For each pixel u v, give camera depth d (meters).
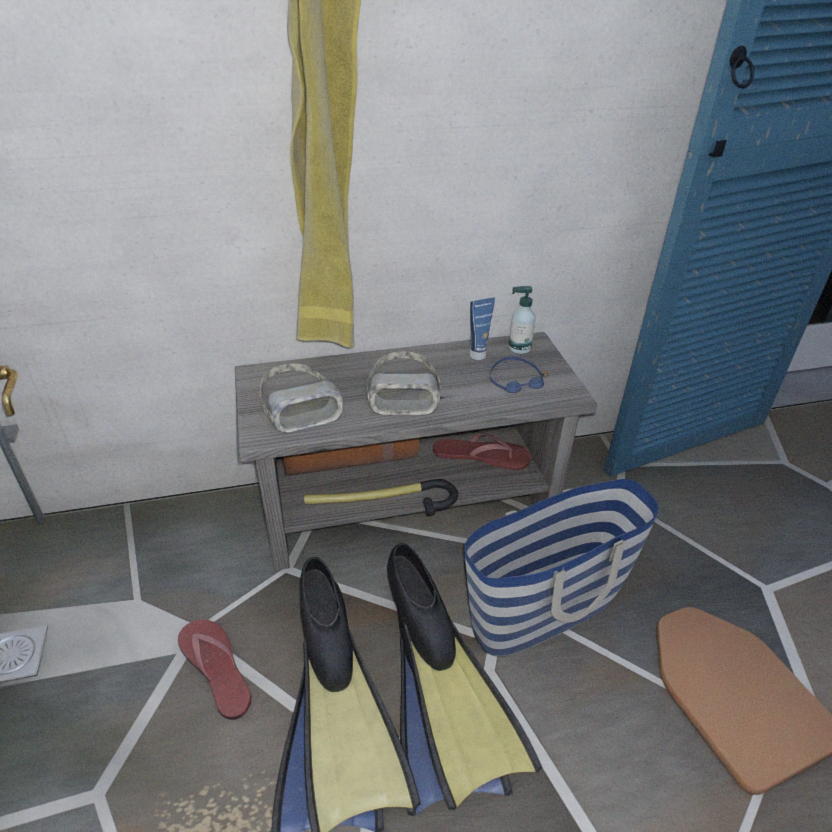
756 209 1.642
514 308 1.824
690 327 1.778
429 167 1.531
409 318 1.765
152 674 1.507
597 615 1.654
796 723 1.418
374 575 1.734
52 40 1.224
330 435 1.499
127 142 1.355
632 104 1.552
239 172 1.441
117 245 1.474
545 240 1.718
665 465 2.096
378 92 1.408
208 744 1.389
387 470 1.838
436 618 1.471
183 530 1.840
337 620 1.456
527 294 1.693
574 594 1.486
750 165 1.524
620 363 2.038
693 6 1.451
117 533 1.826
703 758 1.387
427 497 1.732
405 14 1.331
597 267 1.805
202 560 1.761
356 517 1.702
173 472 1.893
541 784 1.341
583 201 1.675
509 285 1.775
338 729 1.367
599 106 1.537
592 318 1.907
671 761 1.381
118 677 1.500
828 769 1.376
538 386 1.650
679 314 1.727
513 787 1.336
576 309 1.875
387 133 1.463
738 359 1.981
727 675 1.502
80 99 1.290
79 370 1.635
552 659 1.557
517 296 1.802
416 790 1.305
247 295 1.618
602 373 2.046
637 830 1.279
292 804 1.297
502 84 1.457
